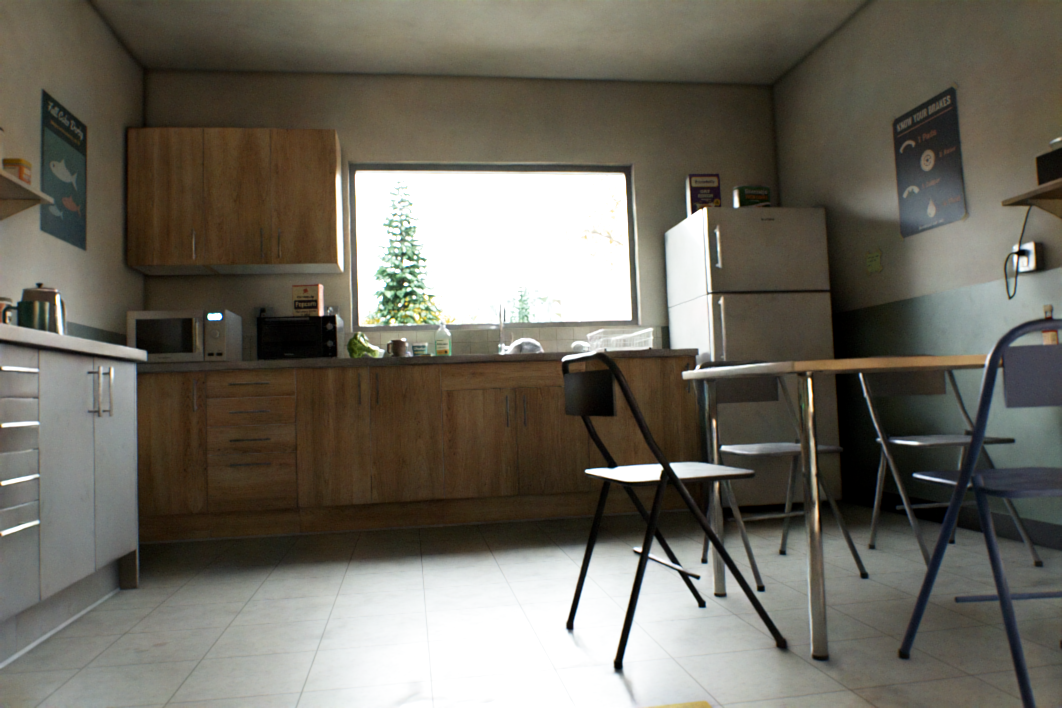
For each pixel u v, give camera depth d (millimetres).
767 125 5058
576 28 4192
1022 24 2998
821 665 1824
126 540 2773
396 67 4599
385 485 3961
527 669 1882
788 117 4884
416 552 3388
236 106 4540
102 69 3835
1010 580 2504
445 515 4062
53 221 3251
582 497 4181
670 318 4770
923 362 1891
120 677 1913
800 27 4265
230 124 4528
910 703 1581
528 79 4827
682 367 4249
